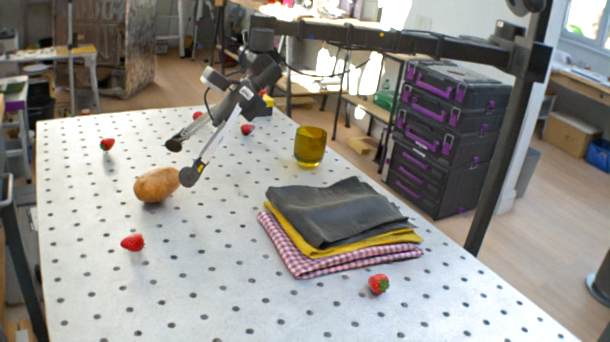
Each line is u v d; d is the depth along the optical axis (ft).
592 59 13.600
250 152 3.800
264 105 2.917
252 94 2.828
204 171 3.377
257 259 2.521
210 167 3.447
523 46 3.198
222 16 13.626
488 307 2.354
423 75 7.790
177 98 12.326
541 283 6.658
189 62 16.078
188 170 2.643
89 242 2.418
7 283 5.027
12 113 10.061
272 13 10.297
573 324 5.786
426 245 2.854
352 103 10.035
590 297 6.390
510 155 3.609
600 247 7.851
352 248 2.642
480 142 7.690
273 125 4.405
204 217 2.826
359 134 11.517
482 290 2.488
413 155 8.289
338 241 2.655
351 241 2.670
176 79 13.968
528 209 8.957
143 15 11.596
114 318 1.951
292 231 2.668
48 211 2.612
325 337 2.052
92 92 10.886
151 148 3.614
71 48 8.653
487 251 7.360
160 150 3.602
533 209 8.986
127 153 3.479
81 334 1.820
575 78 11.693
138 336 1.930
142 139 3.749
